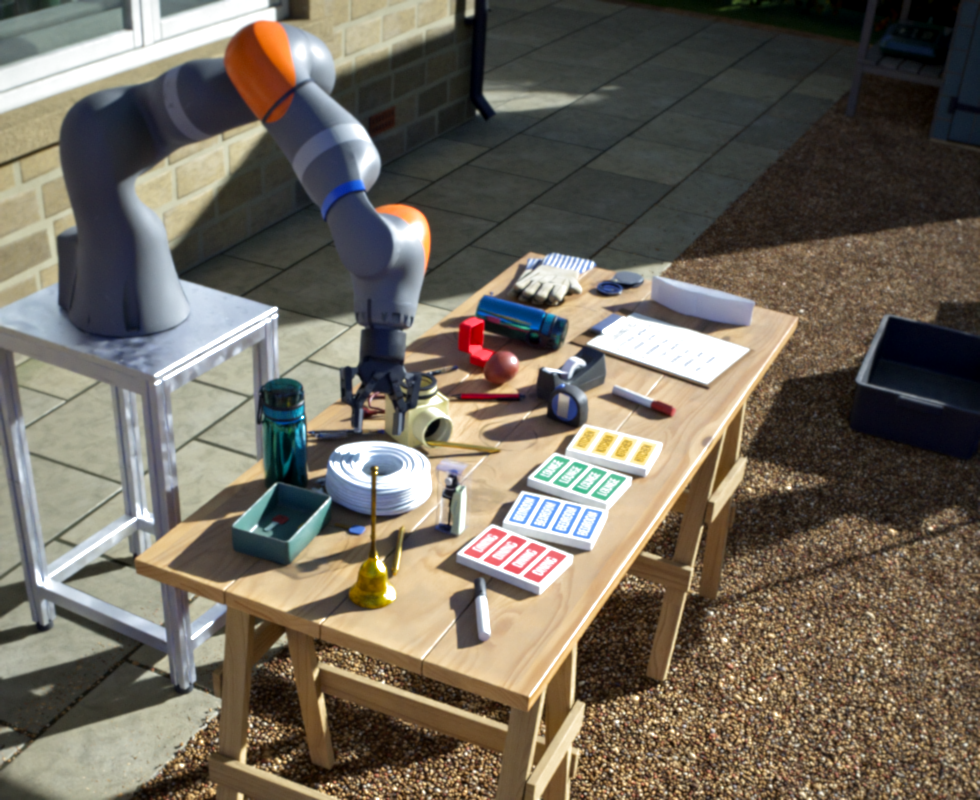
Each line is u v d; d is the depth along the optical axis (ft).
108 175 7.690
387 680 9.764
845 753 9.441
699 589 10.985
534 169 19.543
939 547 11.744
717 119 22.509
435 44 19.468
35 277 13.244
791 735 9.548
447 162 19.544
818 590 11.088
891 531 11.891
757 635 10.492
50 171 12.940
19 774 8.701
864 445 13.199
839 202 19.373
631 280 9.669
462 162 19.592
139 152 7.748
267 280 15.552
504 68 24.357
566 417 7.841
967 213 19.445
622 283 9.702
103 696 9.389
